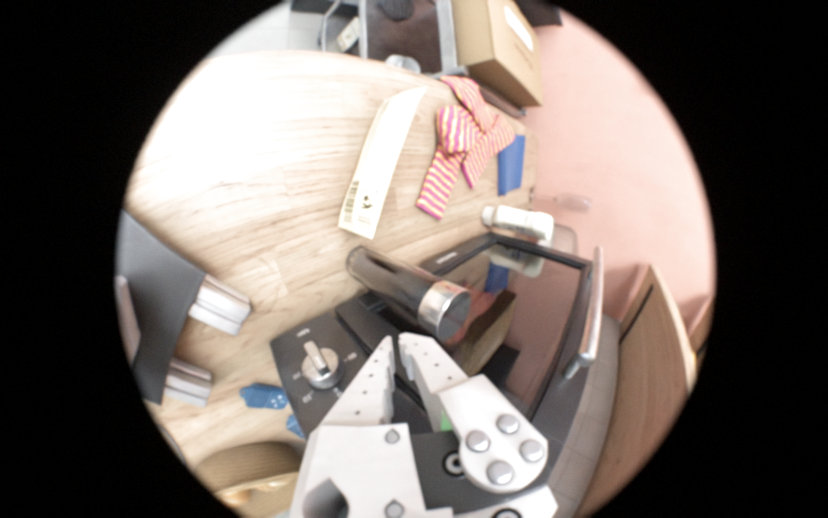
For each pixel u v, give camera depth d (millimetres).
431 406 69
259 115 112
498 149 347
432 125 243
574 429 295
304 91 128
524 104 484
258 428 191
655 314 294
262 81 98
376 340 169
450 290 142
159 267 73
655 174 321
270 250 163
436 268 280
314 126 150
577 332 154
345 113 163
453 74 302
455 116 228
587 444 253
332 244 209
